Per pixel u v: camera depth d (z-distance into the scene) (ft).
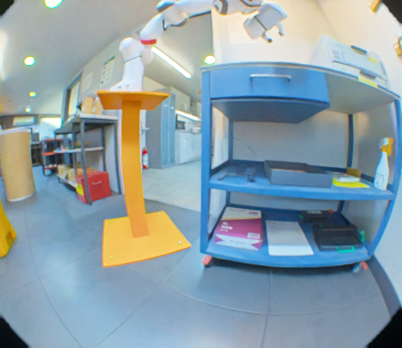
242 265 1.855
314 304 0.773
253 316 0.927
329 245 1.363
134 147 2.244
